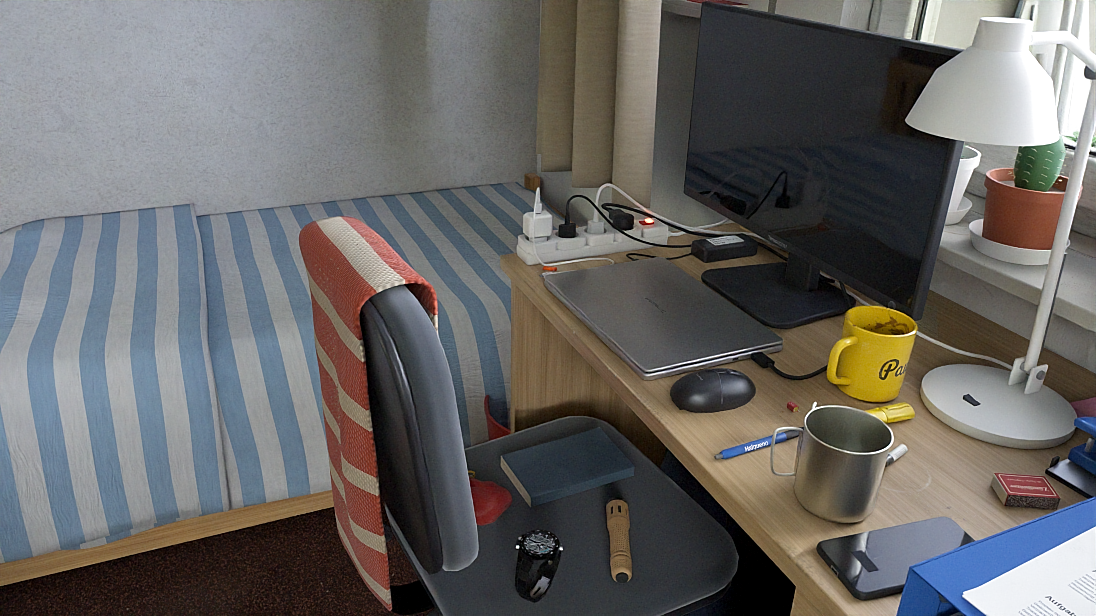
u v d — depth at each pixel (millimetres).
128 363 1561
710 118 1360
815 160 1144
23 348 1564
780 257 1432
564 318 1205
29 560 1651
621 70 1647
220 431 1638
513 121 2731
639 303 1215
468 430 1856
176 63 2270
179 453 1600
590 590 1071
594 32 1729
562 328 1205
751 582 1490
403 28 2472
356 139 2549
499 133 2728
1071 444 945
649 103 1662
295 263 2064
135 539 1725
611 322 1157
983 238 1077
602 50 1747
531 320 1454
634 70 1637
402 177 2657
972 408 972
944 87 773
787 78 1172
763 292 1272
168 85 2284
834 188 1118
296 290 1921
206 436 1612
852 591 725
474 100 2649
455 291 1930
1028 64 749
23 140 2199
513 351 1475
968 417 959
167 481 1609
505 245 2205
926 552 767
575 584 1080
